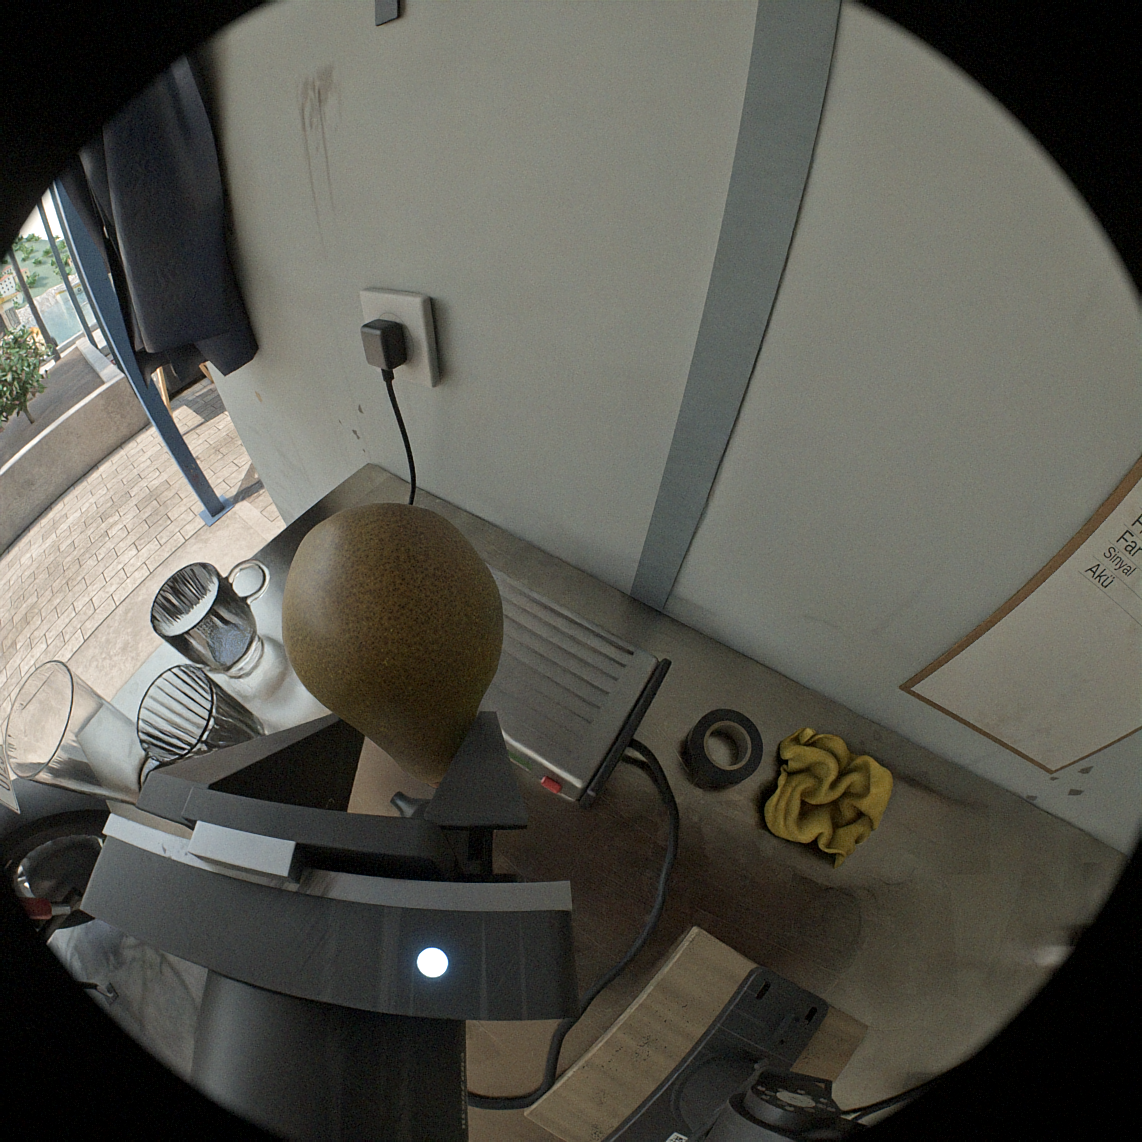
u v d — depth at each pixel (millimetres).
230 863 51
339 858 61
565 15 110
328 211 276
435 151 202
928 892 231
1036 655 189
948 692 258
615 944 232
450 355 333
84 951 431
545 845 277
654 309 223
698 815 292
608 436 308
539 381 306
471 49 139
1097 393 99
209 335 402
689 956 218
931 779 296
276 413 617
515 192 206
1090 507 128
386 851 58
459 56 144
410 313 300
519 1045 182
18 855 297
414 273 288
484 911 55
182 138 224
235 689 329
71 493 1531
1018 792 269
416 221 251
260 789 83
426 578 120
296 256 335
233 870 53
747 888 255
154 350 364
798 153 123
